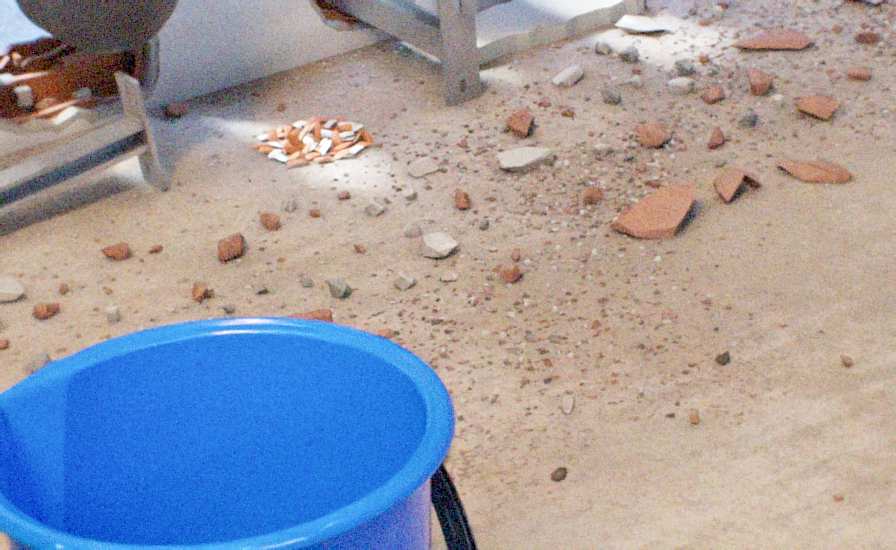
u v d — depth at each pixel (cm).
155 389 142.0
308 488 144.8
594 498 170.7
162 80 245.5
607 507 169.5
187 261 212.3
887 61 241.1
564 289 200.6
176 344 141.5
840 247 203.8
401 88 245.6
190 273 210.0
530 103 239.0
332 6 262.3
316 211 218.2
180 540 146.0
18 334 202.0
